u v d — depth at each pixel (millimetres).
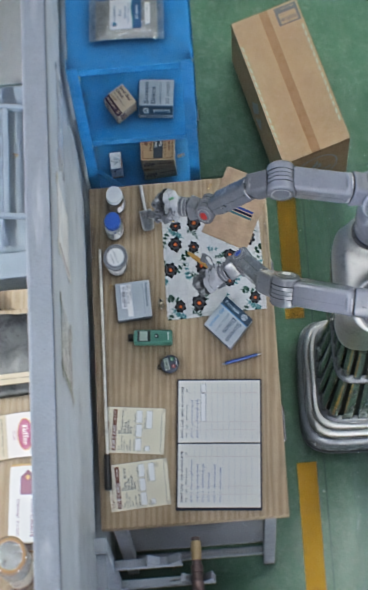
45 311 4421
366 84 6859
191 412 5505
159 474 5454
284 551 6242
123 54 5155
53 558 4203
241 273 5400
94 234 5743
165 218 5286
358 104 6831
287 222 6675
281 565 6226
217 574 6226
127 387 5557
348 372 5776
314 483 6322
